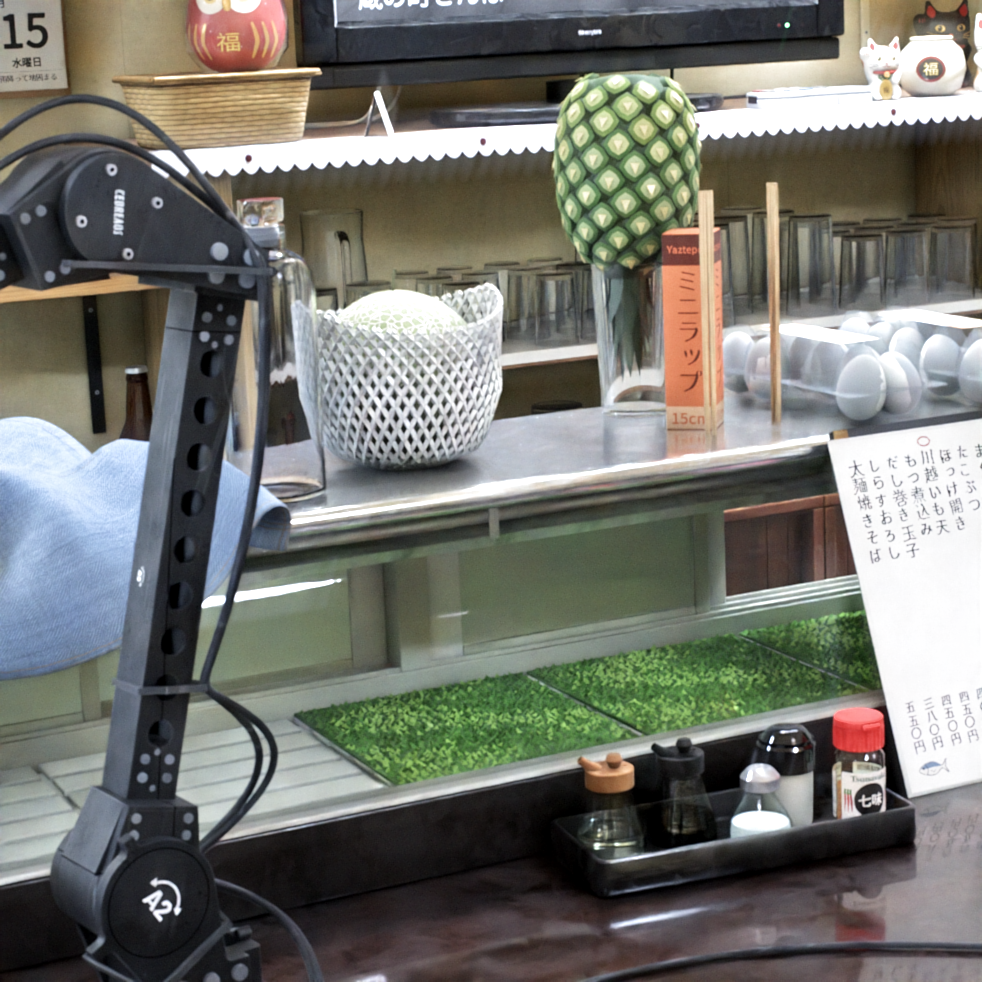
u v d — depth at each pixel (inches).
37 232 49.27
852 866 70.30
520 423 83.47
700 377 80.43
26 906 65.08
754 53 124.72
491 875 70.80
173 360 53.01
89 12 119.39
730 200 138.22
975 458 79.68
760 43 124.85
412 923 67.38
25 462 73.35
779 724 73.09
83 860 53.09
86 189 49.33
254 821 68.35
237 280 51.76
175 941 53.30
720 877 69.87
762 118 121.66
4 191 50.08
